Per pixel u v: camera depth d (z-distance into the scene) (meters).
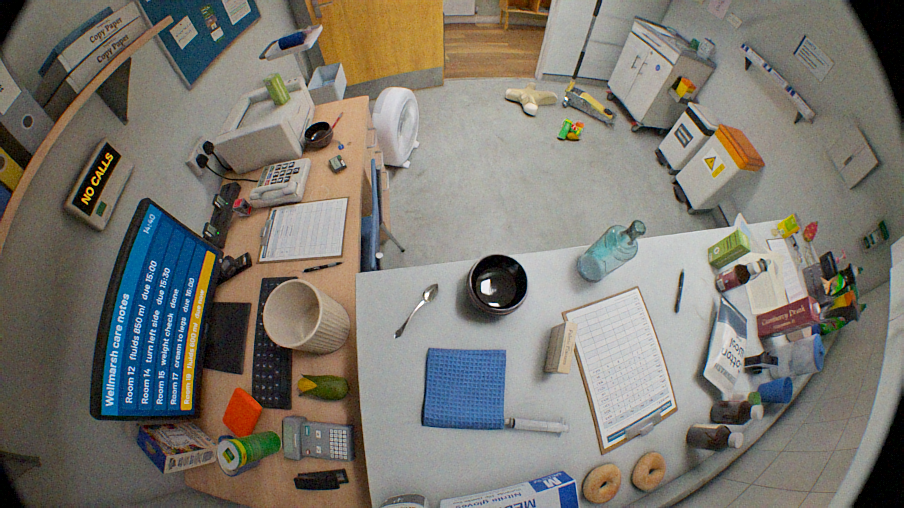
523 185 1.765
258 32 1.074
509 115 2.102
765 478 0.162
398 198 1.740
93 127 0.308
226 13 0.752
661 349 0.456
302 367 0.621
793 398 0.281
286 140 0.835
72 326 0.261
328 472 0.502
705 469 0.296
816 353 0.230
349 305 0.692
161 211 0.432
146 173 0.539
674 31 1.378
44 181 0.182
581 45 1.943
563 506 0.306
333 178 0.882
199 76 0.702
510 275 0.526
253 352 0.618
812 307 0.260
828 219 0.554
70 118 0.147
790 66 0.522
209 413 0.549
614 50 1.940
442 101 2.201
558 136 1.955
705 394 0.399
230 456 0.371
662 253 0.557
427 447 0.413
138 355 0.335
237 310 0.675
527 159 1.871
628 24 1.641
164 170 0.618
